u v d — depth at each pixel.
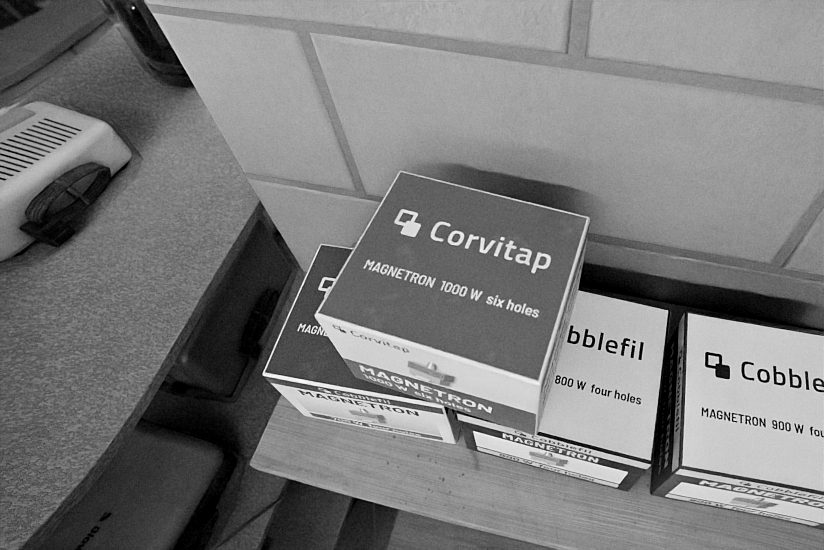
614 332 0.445
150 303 0.548
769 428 0.399
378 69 0.415
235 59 0.440
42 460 0.465
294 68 0.433
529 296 0.347
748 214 0.452
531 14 0.349
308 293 0.469
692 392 0.416
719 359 0.431
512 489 0.474
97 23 1.827
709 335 0.443
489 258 0.364
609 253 0.540
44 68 1.716
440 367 0.343
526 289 0.350
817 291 0.514
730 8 0.315
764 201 0.436
